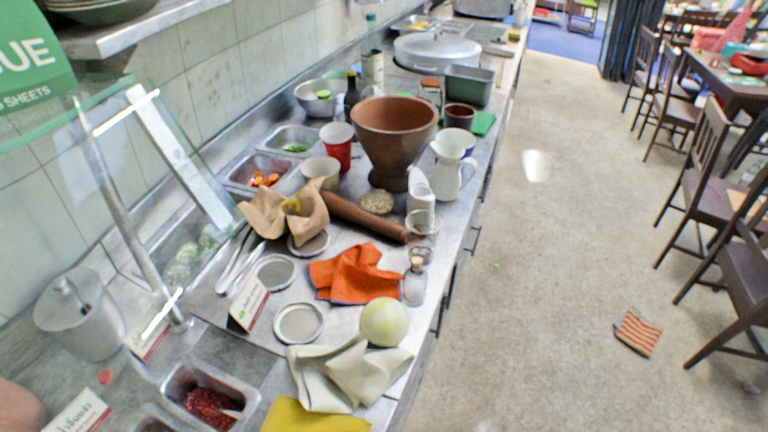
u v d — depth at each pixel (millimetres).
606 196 2299
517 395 1391
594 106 3321
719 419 1206
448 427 1312
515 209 2204
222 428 559
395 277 700
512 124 2962
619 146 2781
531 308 1697
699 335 1495
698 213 1524
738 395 1271
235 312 621
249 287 661
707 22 4160
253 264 760
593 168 2531
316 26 1262
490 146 1077
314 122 1186
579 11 6577
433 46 1460
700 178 1446
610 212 2182
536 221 2127
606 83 3835
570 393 1373
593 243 1991
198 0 524
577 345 1537
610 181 2421
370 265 725
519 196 2291
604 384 1382
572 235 2040
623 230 2063
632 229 2068
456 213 867
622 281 1784
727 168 2112
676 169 2573
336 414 533
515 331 1612
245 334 641
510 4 2233
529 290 1773
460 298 1753
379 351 578
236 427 508
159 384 549
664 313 1613
